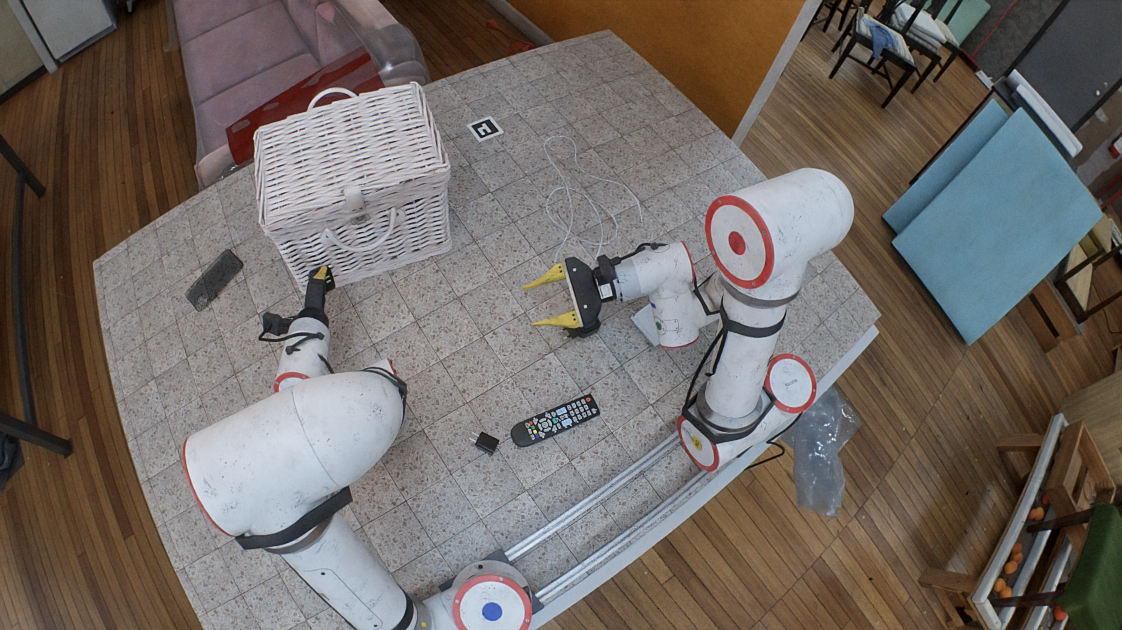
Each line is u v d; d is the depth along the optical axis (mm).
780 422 903
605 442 1047
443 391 1039
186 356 956
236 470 398
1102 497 1505
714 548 1674
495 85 1446
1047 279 2228
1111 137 3073
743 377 746
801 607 1603
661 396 1109
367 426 466
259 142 886
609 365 1122
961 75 3867
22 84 2035
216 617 735
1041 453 1667
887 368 2122
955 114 3399
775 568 1664
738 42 1661
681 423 916
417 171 909
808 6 1380
